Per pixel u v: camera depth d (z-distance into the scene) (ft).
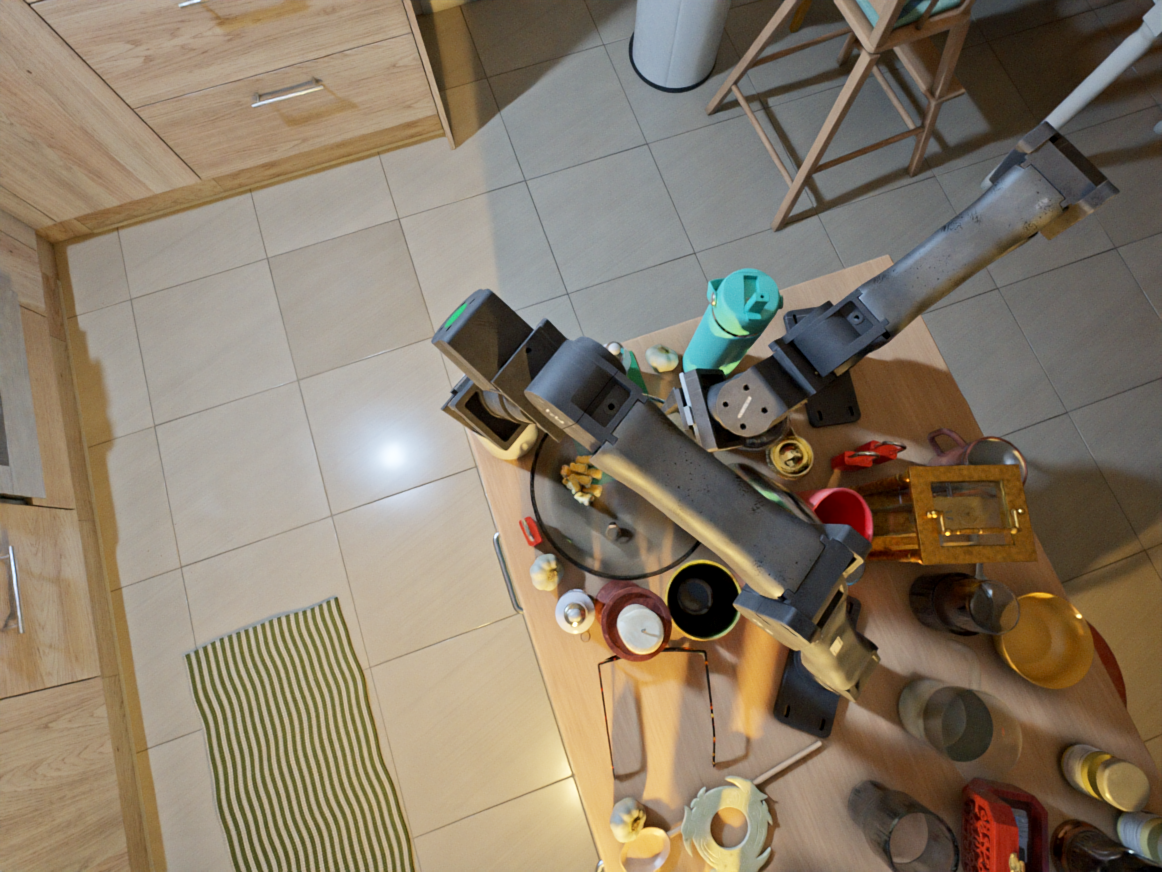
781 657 2.556
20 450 4.601
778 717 2.469
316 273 6.198
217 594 5.431
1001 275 6.252
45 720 4.217
